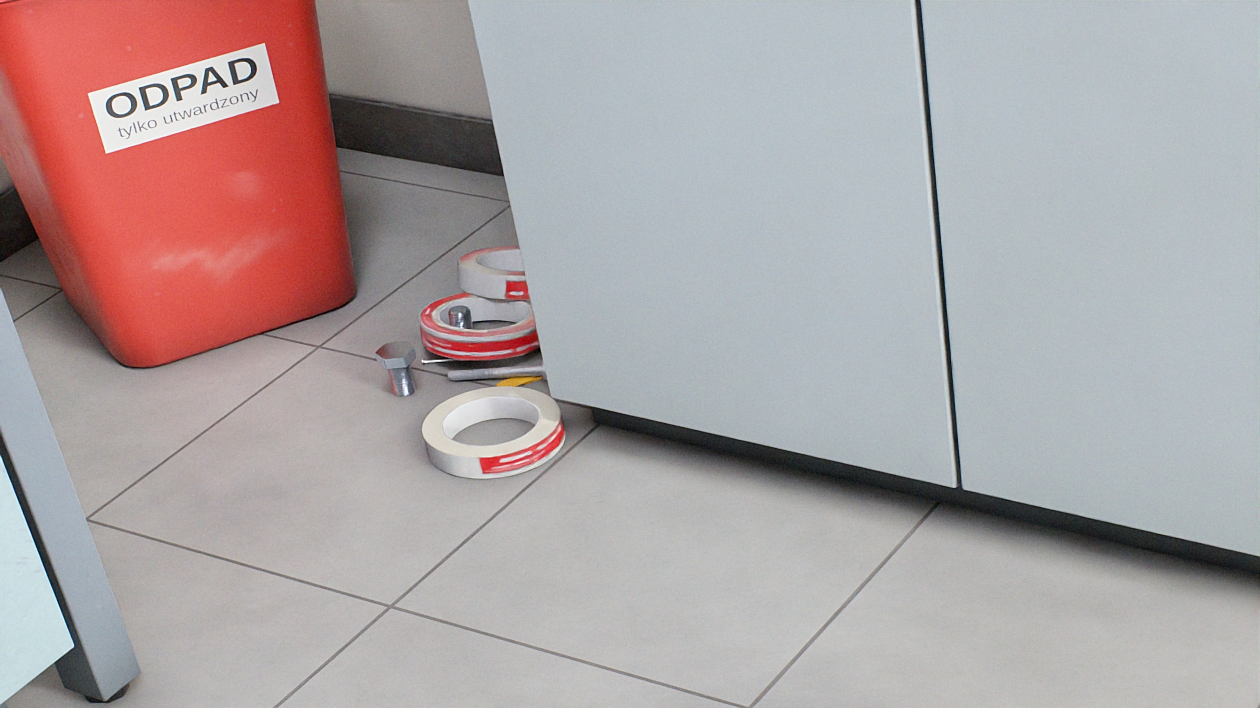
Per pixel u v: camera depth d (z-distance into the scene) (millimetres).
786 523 1912
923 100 1623
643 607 1841
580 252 1875
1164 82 1517
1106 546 1841
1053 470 1761
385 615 1869
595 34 1734
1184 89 1513
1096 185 1591
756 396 1872
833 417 1843
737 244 1786
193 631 1880
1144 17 1497
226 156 2132
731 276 1808
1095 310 1653
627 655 1794
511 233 2373
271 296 2237
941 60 1594
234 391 2178
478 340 2135
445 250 2358
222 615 1893
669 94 1732
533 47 1772
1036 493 1783
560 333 1943
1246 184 1532
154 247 2152
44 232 2246
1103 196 1593
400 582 1904
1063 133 1579
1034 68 1561
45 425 1679
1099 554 1833
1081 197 1603
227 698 1804
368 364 2192
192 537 1989
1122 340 1657
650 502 1958
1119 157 1568
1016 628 1770
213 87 2088
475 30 1791
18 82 2014
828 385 1825
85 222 2112
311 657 1835
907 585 1828
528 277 1922
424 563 1922
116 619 1787
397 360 2106
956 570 1836
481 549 1929
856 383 1809
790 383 1844
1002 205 1640
